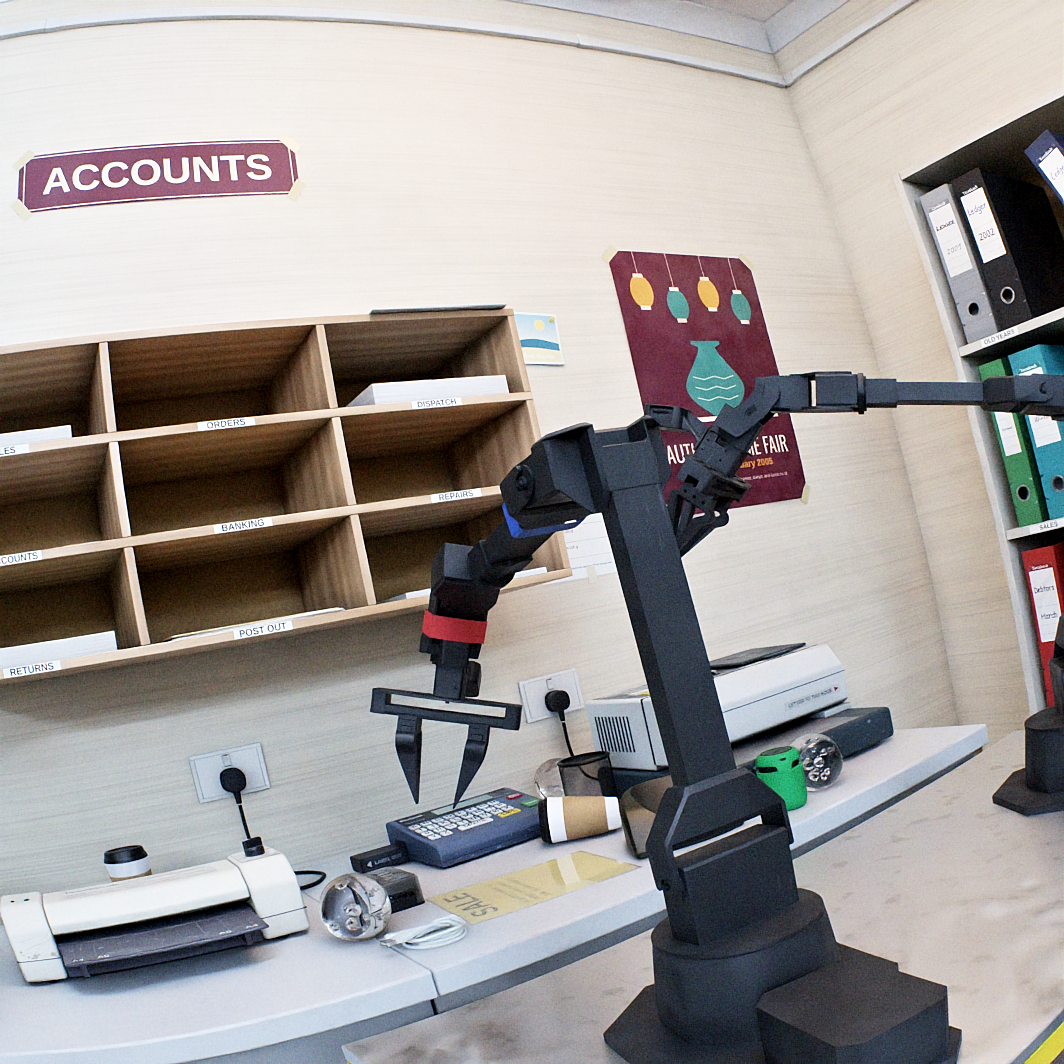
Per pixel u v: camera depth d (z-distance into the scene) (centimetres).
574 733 165.6
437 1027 69.4
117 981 84.8
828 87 224.2
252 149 156.2
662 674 62.6
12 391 115.7
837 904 78.7
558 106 193.6
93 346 109.6
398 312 130.9
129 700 129.7
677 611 64.4
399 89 174.4
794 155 230.5
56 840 118.9
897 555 217.6
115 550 106.8
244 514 143.7
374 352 143.1
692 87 216.8
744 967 55.2
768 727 136.9
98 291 138.3
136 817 126.2
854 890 81.0
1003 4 171.3
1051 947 53.9
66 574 117.0
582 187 191.8
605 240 191.8
